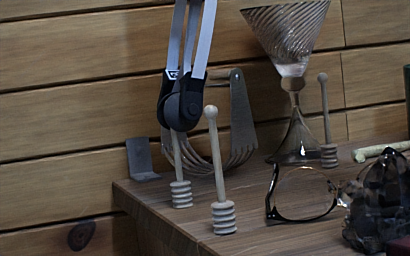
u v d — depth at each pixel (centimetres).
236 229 64.9
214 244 61.6
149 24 95.9
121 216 96.6
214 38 98.9
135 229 97.4
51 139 92.9
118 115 95.5
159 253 85.1
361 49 106.5
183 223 69.7
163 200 80.6
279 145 103.1
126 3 94.7
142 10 95.5
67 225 94.4
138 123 96.4
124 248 97.1
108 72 94.7
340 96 105.7
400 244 38.9
